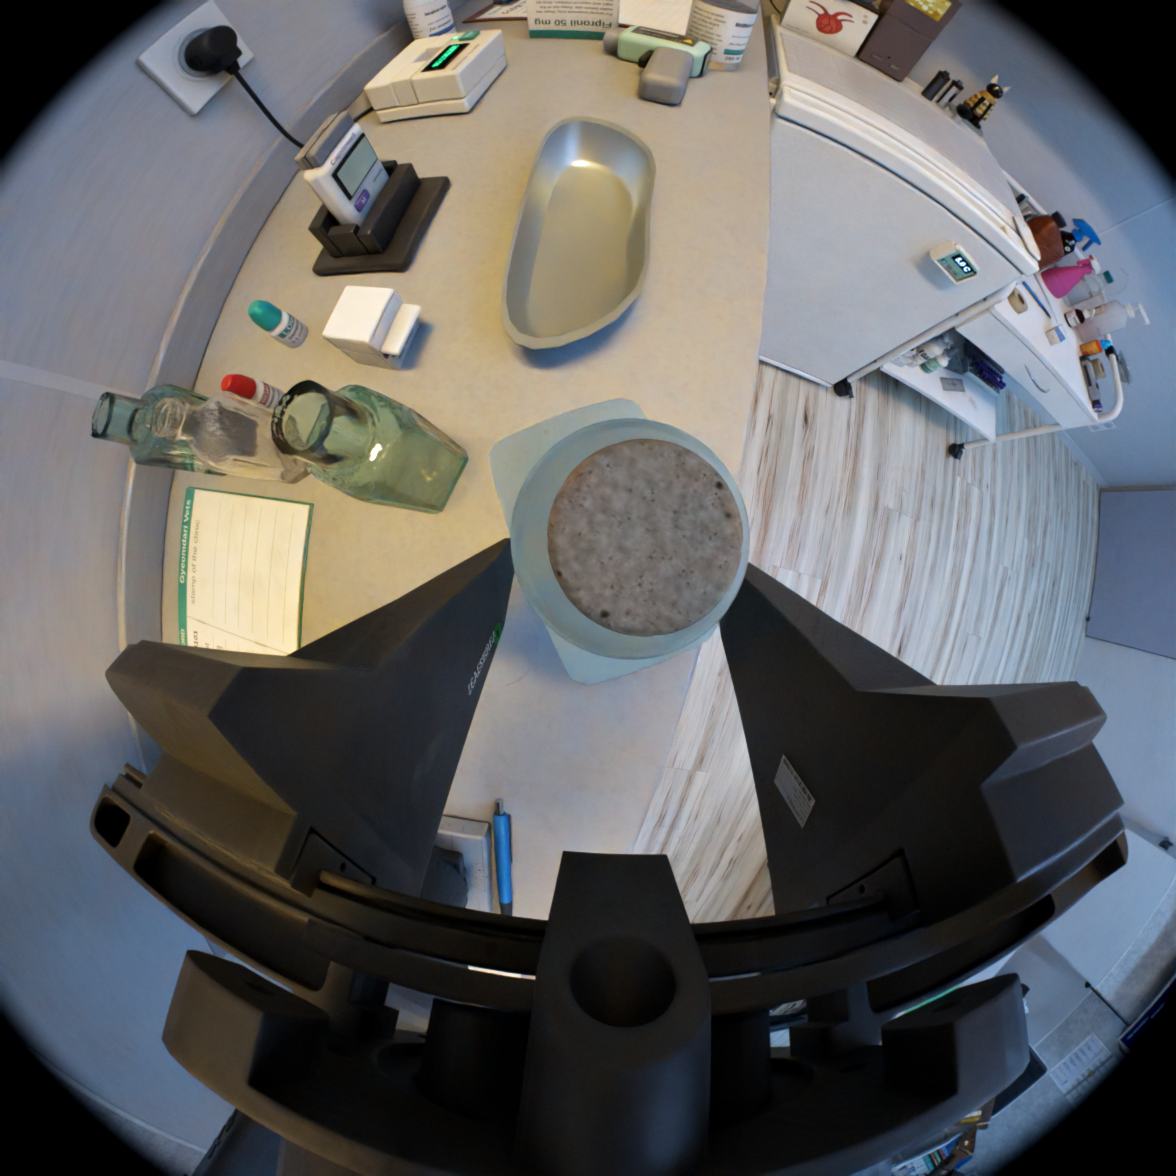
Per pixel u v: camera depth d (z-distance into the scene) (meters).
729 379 0.213
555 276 0.204
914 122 0.204
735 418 0.216
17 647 0.087
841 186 0.343
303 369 0.211
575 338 0.178
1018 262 0.256
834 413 1.072
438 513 0.222
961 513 1.099
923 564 1.121
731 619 0.087
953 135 0.197
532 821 0.242
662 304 0.208
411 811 0.060
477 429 0.217
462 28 0.155
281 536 0.219
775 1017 0.909
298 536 0.219
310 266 0.202
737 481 0.220
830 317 0.700
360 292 0.165
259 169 0.147
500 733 0.235
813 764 0.054
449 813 0.242
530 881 0.248
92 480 0.143
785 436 1.083
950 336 0.638
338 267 0.193
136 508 0.185
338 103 0.160
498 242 0.203
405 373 0.213
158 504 0.207
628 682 0.232
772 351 0.947
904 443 1.077
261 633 0.226
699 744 1.181
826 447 1.085
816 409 1.072
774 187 0.405
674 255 0.204
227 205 0.151
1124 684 0.803
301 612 0.227
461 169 0.194
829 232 0.456
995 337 0.477
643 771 0.238
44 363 0.071
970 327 0.503
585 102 0.183
